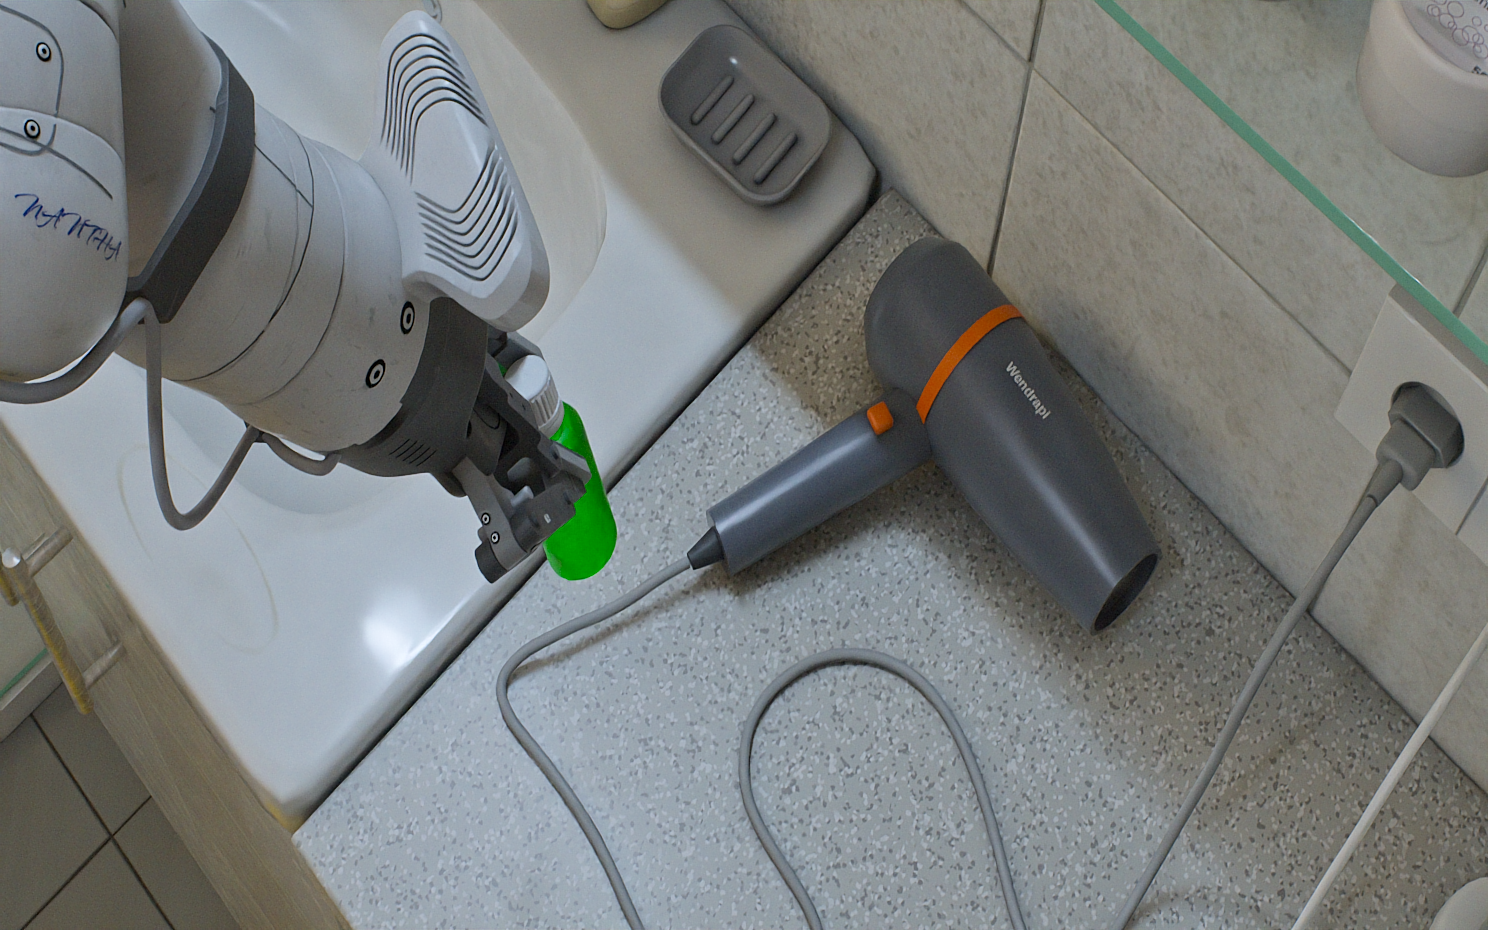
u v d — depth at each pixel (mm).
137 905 1863
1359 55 714
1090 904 979
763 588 1051
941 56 1066
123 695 1475
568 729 1013
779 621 1043
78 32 442
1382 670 1031
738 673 1029
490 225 571
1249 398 1003
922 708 1023
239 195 503
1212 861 991
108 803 1906
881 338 1053
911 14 1068
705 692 1024
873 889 980
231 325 516
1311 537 1021
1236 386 1007
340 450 604
